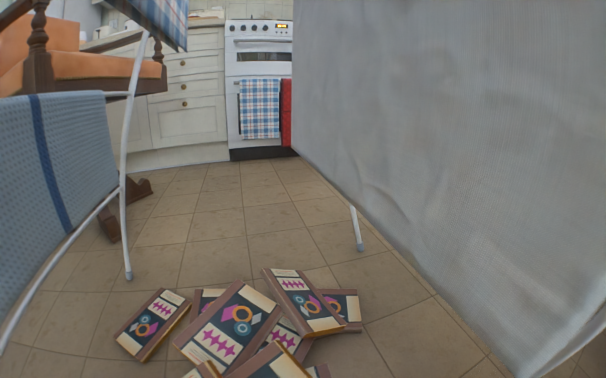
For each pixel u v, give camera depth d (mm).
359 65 168
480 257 87
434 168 113
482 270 86
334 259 615
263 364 230
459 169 97
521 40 51
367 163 181
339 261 608
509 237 72
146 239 642
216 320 318
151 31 179
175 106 1165
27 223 96
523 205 66
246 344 301
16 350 154
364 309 457
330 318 390
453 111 94
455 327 385
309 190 1044
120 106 1038
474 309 89
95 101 207
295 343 336
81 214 180
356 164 199
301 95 332
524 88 57
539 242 59
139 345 303
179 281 500
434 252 118
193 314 385
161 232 687
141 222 733
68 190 159
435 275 118
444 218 110
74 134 170
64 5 566
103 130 235
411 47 111
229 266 571
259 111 1252
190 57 1076
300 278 487
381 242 687
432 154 113
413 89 118
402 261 602
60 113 140
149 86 722
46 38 210
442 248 112
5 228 70
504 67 62
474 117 83
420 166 124
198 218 787
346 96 199
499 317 74
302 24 286
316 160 301
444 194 108
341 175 232
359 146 190
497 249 78
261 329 333
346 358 350
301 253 637
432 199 117
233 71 1170
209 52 1100
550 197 54
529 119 58
